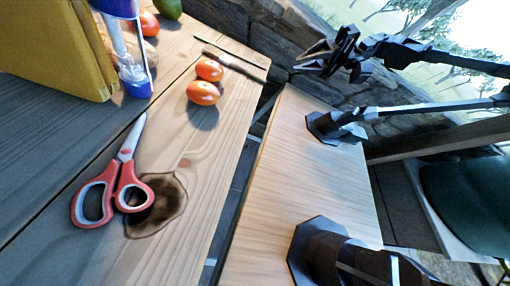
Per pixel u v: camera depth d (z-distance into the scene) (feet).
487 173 2.594
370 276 0.784
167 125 0.869
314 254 1.004
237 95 1.259
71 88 0.671
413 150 2.977
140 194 0.659
